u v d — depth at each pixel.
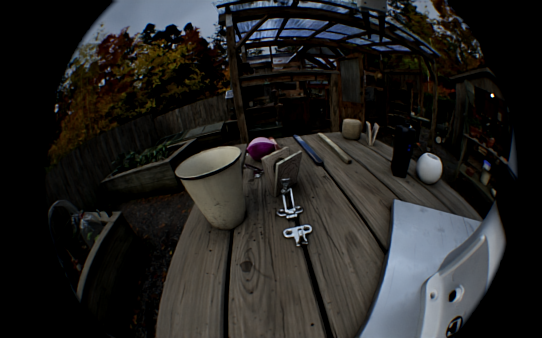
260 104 2.252
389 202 0.215
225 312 0.107
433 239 0.112
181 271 0.143
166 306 0.091
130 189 1.712
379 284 0.102
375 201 0.225
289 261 0.160
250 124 2.136
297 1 0.836
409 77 2.134
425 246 0.111
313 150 0.453
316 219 0.215
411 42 1.073
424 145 2.476
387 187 0.259
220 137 3.712
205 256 0.169
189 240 0.193
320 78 1.450
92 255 0.271
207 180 0.156
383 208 0.207
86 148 1.076
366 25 0.239
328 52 2.865
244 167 0.339
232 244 0.206
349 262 0.144
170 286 0.119
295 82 3.212
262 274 0.147
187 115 3.907
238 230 0.211
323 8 1.050
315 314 0.098
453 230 0.102
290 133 3.487
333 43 2.563
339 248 0.165
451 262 0.053
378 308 0.076
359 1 0.174
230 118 4.197
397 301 0.073
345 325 0.079
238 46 1.159
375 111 3.576
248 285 0.134
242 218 0.223
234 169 0.180
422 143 2.612
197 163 0.220
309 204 0.247
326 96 4.392
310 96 5.875
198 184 0.156
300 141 0.502
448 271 0.051
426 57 1.165
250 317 0.100
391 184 0.257
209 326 0.084
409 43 1.093
